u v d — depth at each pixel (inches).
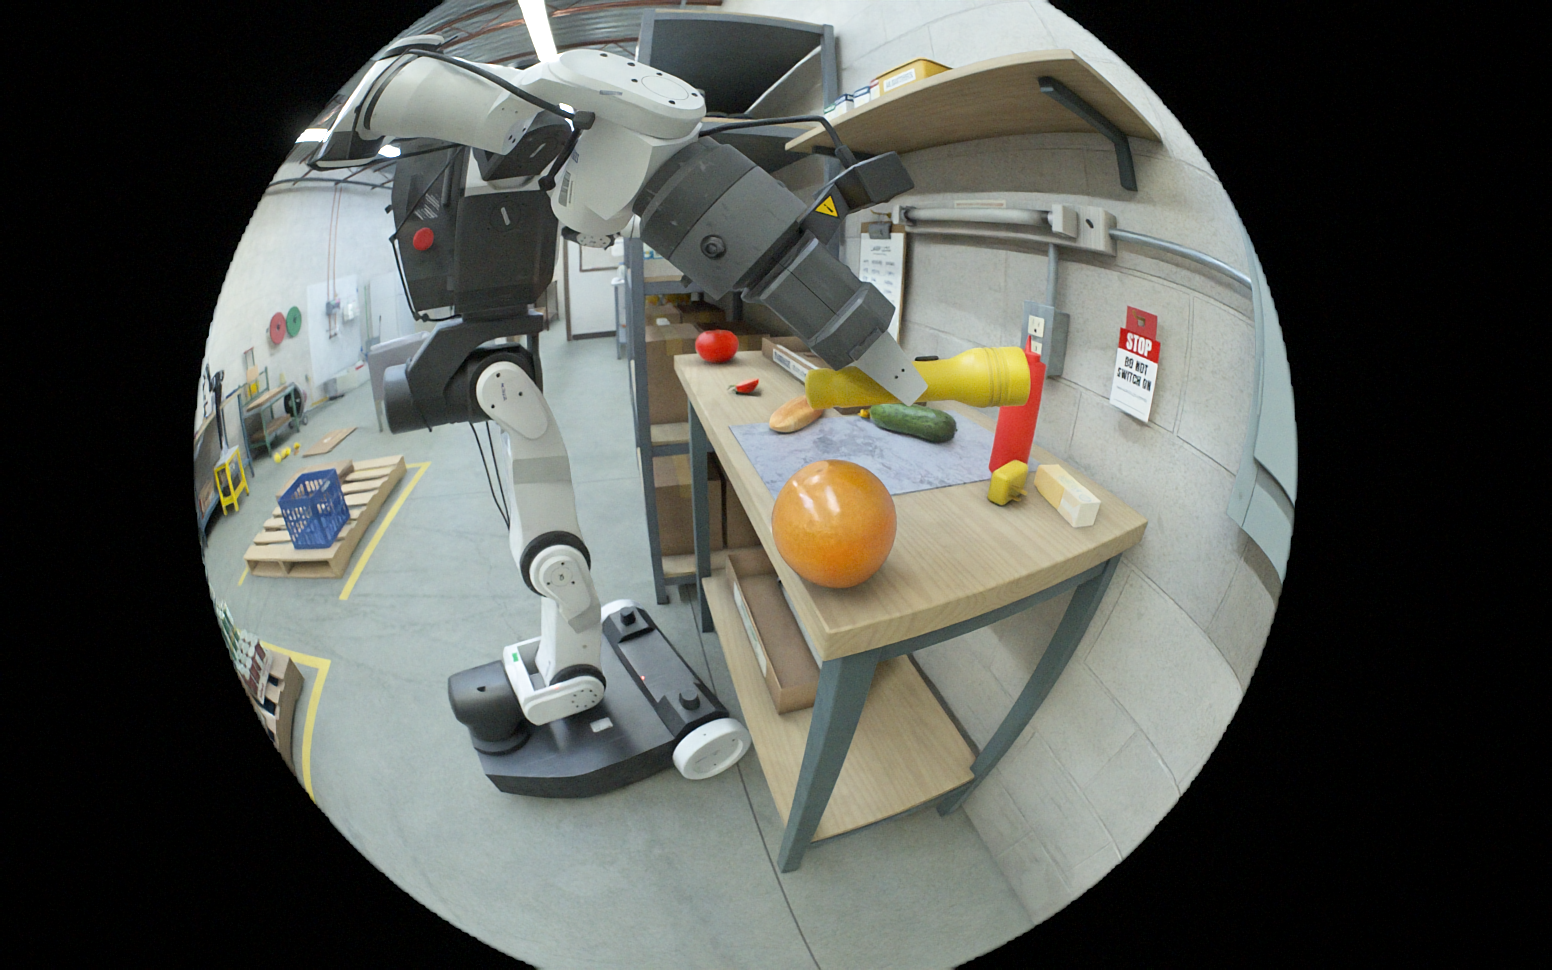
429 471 102.56
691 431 48.81
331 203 146.27
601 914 22.74
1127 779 15.15
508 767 32.10
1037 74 11.53
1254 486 8.57
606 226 11.59
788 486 14.32
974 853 27.58
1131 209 15.59
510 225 21.41
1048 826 21.14
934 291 37.19
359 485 83.86
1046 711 25.71
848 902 25.19
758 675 42.62
